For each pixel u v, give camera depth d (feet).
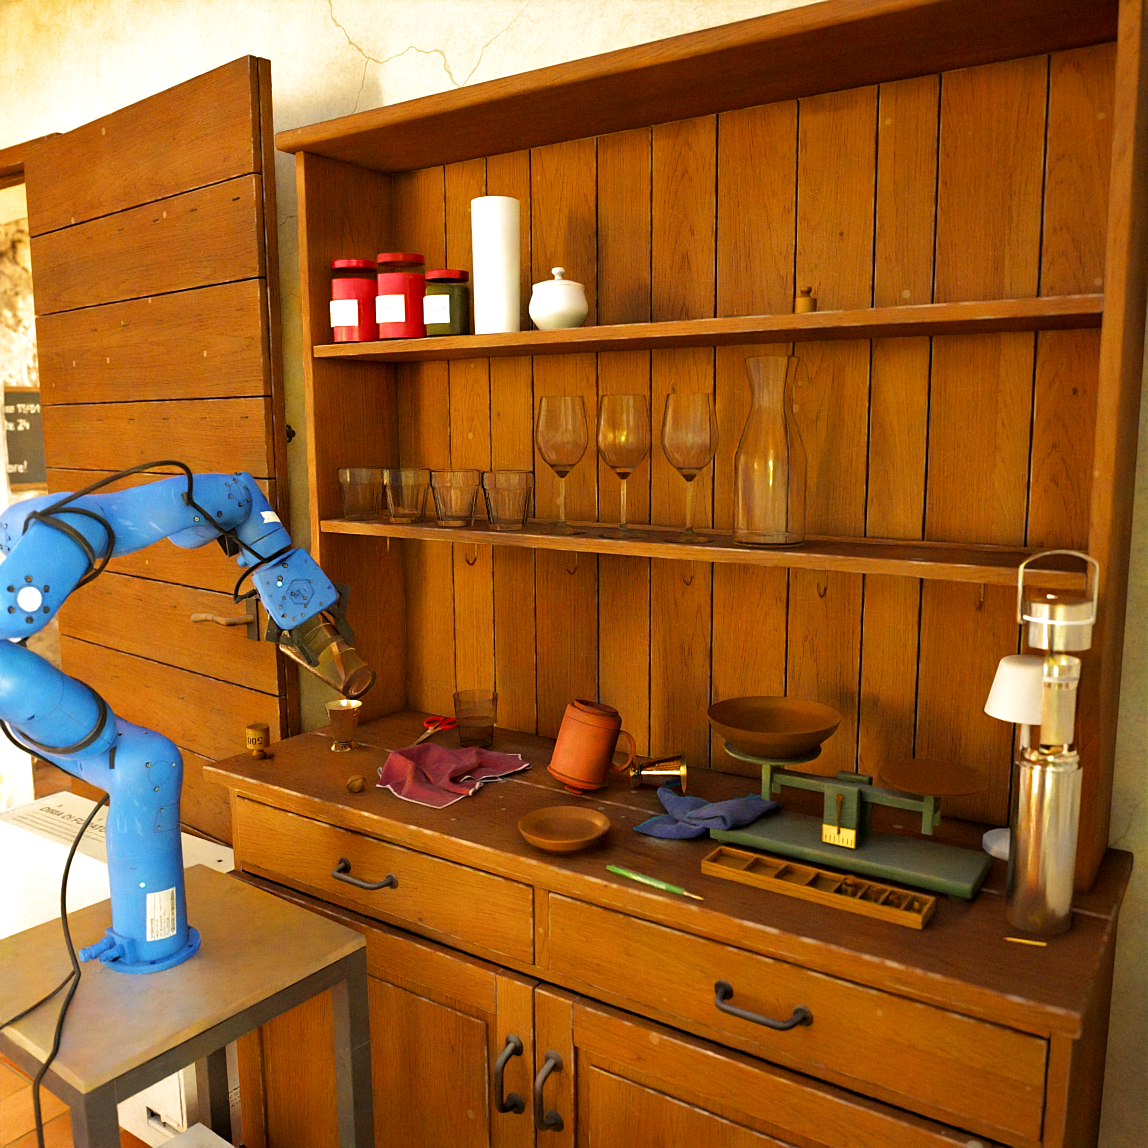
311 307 5.717
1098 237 4.108
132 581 7.187
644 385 5.358
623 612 5.605
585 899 4.354
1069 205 4.151
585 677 5.800
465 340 5.133
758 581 5.135
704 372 5.156
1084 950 3.535
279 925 4.826
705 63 4.261
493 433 5.952
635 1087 4.251
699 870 4.211
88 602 7.674
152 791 4.343
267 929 4.787
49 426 7.765
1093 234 4.116
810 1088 3.789
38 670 3.981
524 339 4.931
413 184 6.059
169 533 4.481
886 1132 3.630
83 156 6.962
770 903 3.916
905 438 4.640
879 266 4.609
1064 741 3.577
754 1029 3.952
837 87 4.573
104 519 4.041
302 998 4.466
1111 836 4.406
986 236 4.343
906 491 4.667
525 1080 4.582
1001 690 4.233
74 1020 4.044
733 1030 4.006
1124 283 3.486
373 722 6.330
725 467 5.158
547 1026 4.468
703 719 5.406
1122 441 3.687
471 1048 4.763
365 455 6.149
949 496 4.564
